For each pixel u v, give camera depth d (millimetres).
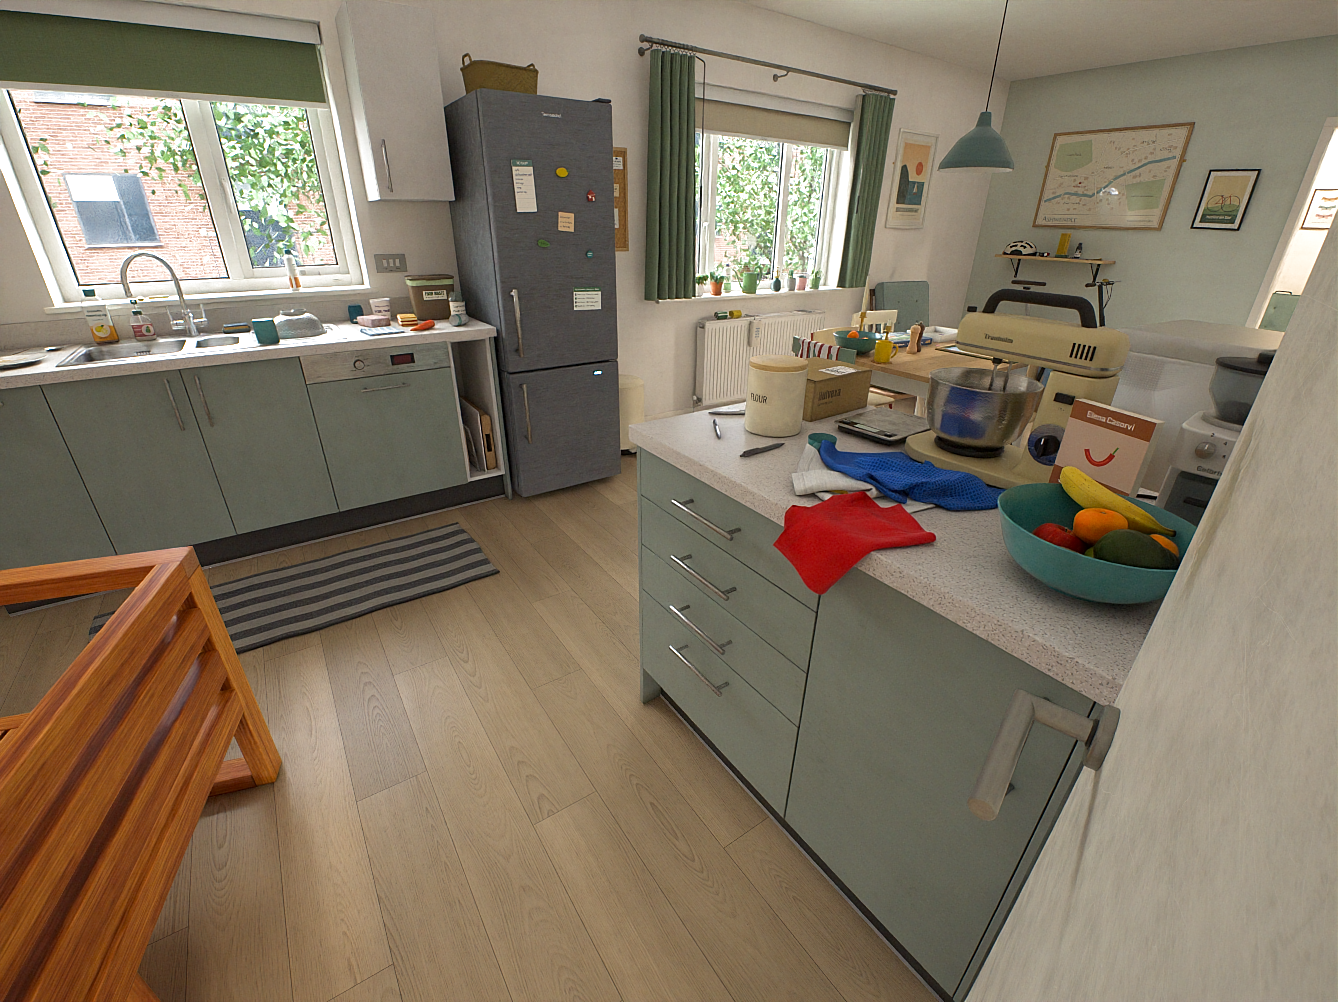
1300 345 291
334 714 1737
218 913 1218
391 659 1963
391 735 1670
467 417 3048
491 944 1181
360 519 2754
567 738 1672
